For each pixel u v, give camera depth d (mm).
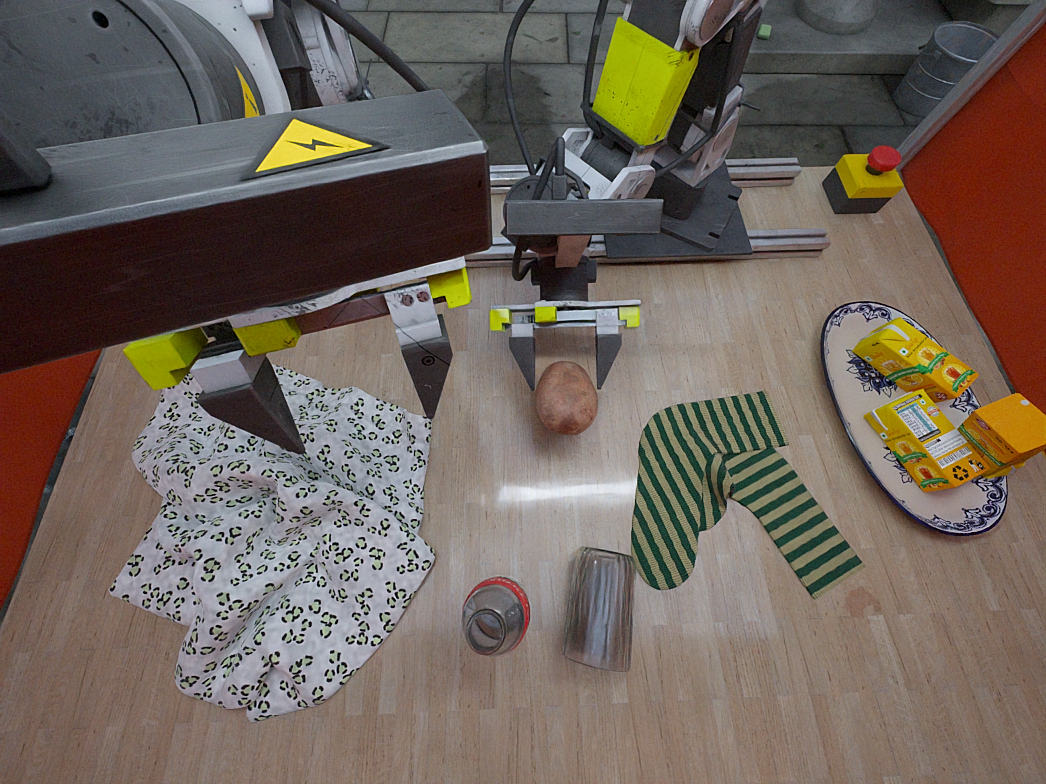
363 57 2029
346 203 81
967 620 452
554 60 2022
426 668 435
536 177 387
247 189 73
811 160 1769
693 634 447
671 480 502
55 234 66
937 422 484
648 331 587
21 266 68
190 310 84
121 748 409
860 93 1933
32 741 411
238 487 454
